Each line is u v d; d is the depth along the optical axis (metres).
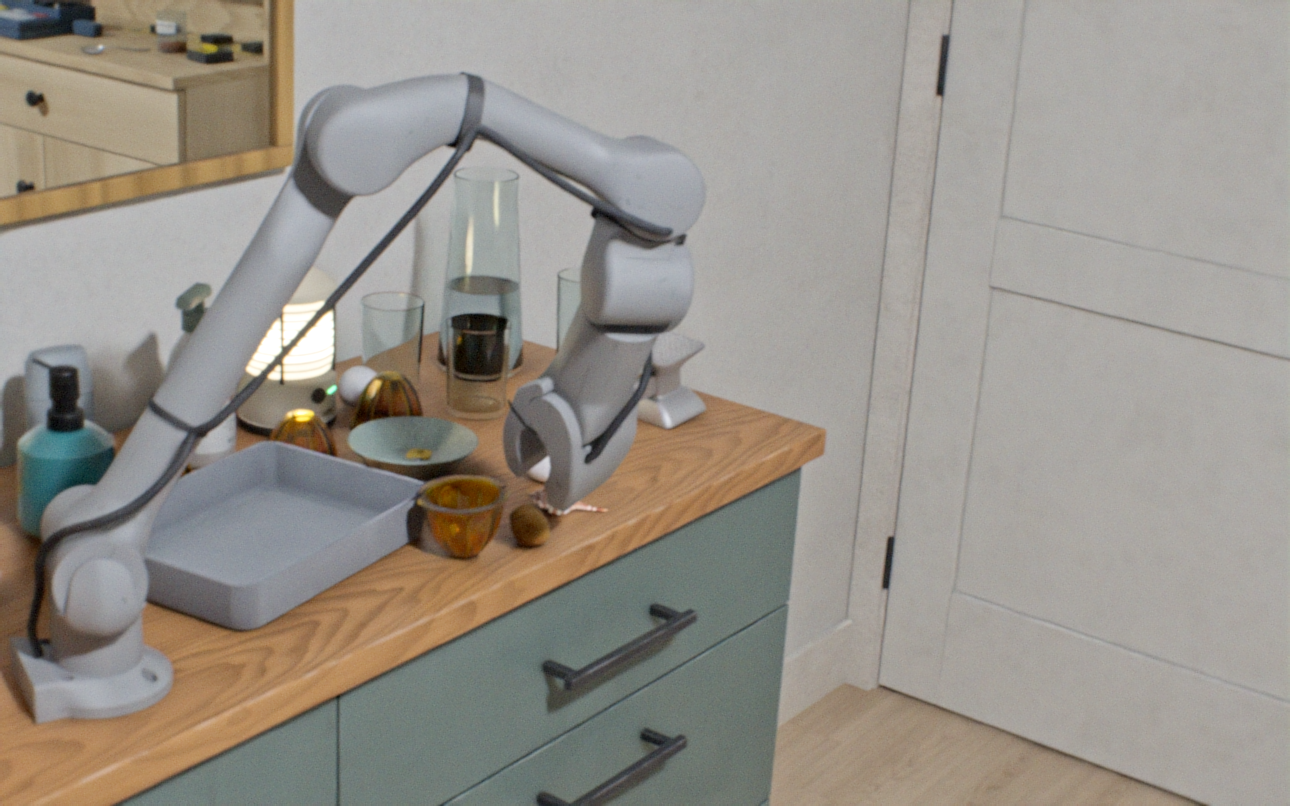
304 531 1.692
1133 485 2.991
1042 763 3.156
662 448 1.942
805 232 2.914
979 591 3.206
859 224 3.043
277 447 1.772
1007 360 3.072
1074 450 3.039
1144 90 2.827
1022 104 2.950
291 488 1.770
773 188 2.810
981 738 3.224
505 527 1.736
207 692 1.421
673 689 1.937
